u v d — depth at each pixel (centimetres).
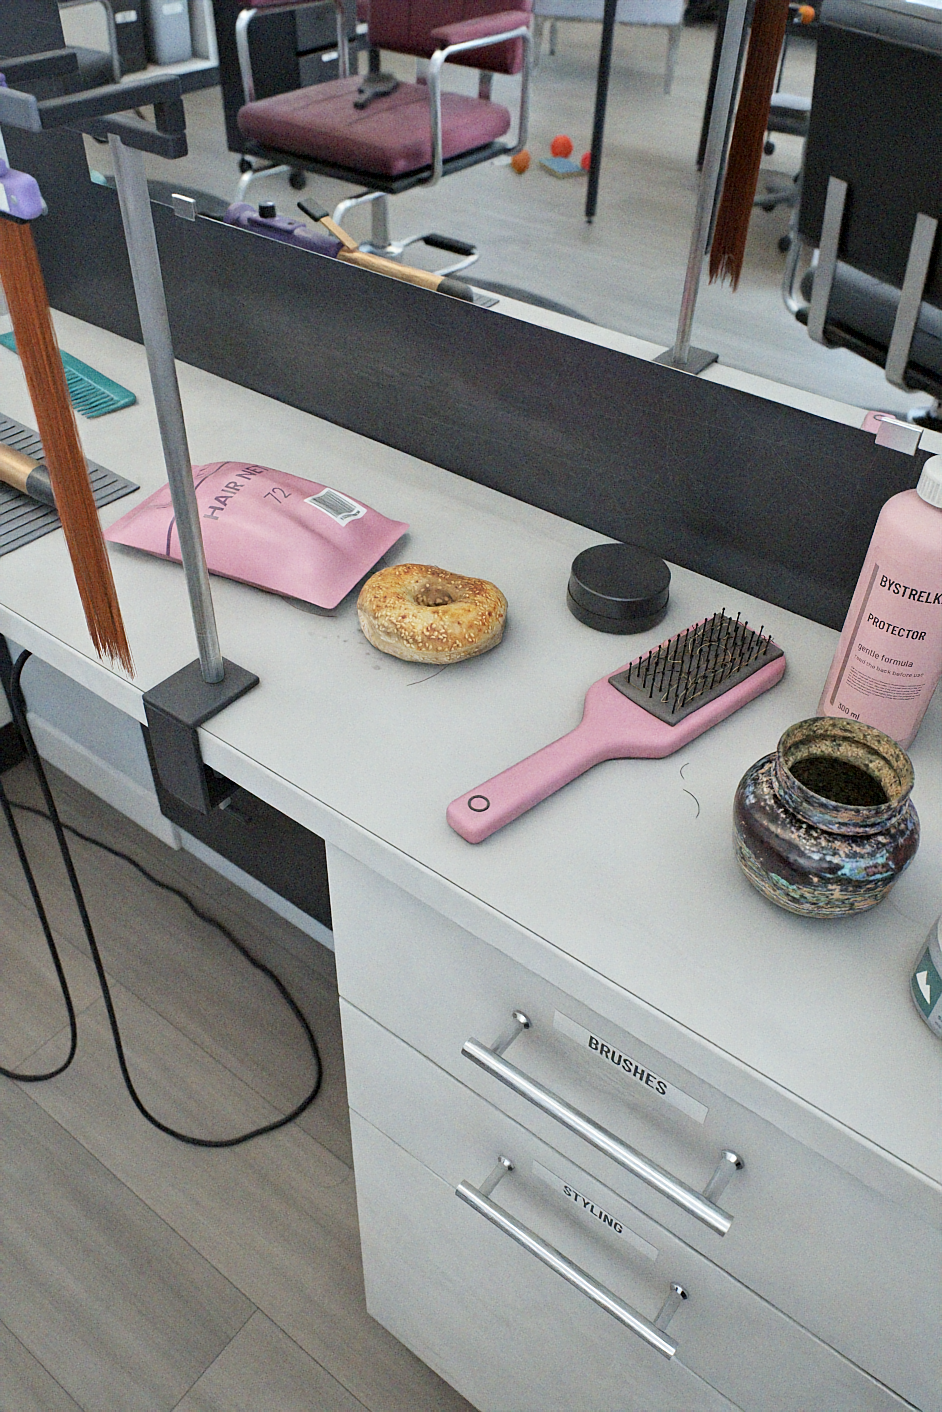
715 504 73.9
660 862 57.7
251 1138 135.1
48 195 100.5
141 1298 121.2
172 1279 122.7
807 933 54.5
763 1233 56.7
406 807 60.2
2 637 168.2
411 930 62.8
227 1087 140.1
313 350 89.9
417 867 57.3
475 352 79.6
